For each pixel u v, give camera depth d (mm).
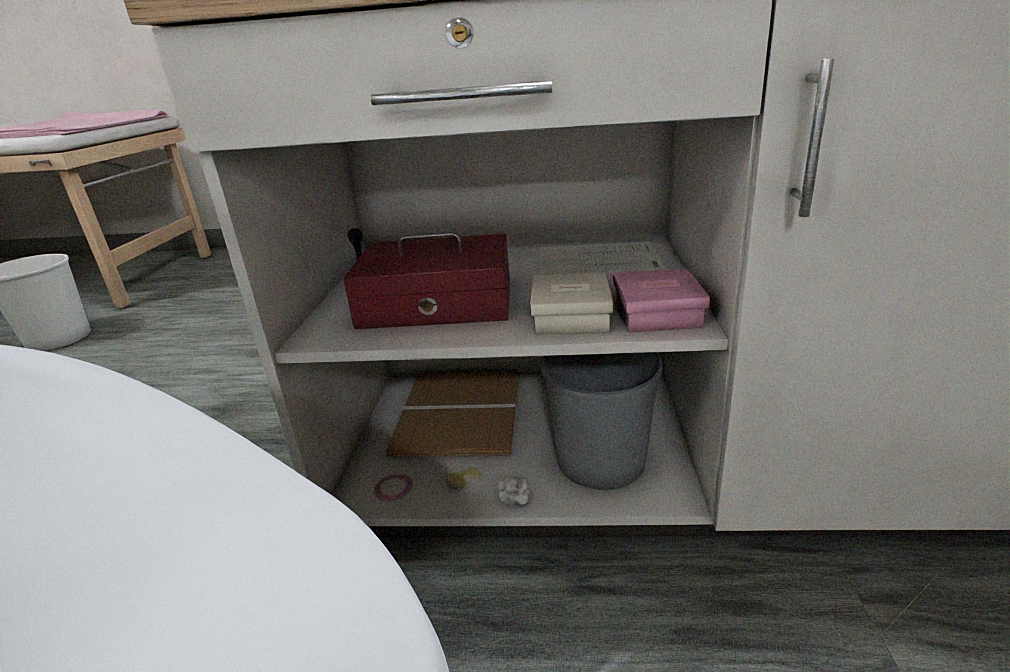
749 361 783
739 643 825
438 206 1230
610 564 968
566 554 995
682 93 639
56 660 280
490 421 1194
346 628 288
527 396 1301
